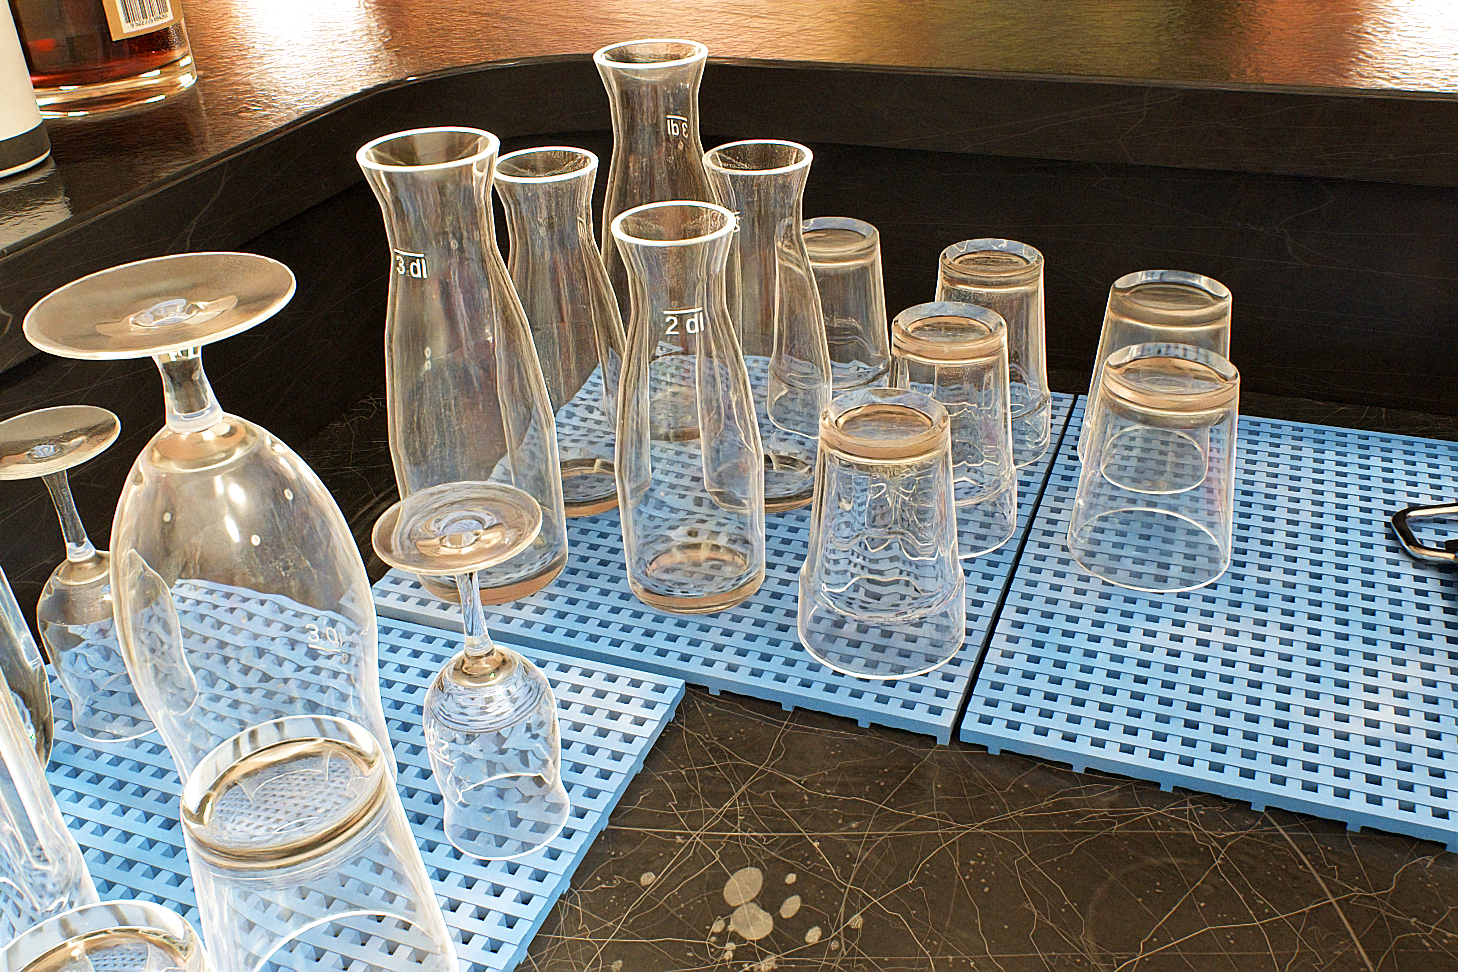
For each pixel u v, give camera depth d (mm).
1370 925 398
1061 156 651
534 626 531
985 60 665
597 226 782
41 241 498
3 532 528
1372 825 426
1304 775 440
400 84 683
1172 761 450
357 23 810
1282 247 656
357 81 683
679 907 415
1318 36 679
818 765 468
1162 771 446
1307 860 421
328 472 662
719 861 431
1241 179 648
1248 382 695
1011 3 779
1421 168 596
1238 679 484
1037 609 525
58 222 510
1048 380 715
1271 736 458
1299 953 390
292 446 686
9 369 519
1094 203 679
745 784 461
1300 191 641
